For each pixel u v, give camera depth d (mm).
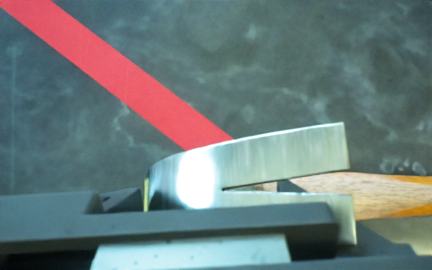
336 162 104
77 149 229
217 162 118
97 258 74
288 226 77
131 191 126
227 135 231
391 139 232
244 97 237
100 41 244
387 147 230
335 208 101
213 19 249
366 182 156
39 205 86
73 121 232
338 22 249
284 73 241
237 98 237
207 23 248
